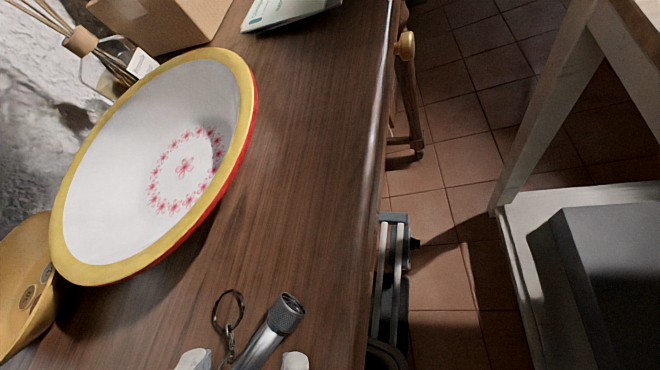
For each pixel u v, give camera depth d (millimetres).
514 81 1015
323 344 142
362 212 166
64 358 216
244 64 205
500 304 751
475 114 1020
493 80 1049
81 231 217
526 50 1047
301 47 266
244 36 324
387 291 878
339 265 157
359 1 259
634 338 463
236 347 161
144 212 245
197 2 331
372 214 173
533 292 618
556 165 840
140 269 157
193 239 214
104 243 207
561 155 846
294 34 281
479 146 962
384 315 852
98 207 239
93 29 387
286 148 215
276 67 269
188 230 155
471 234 854
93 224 225
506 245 688
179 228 156
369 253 166
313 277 160
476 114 1018
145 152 279
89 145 262
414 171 1022
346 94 213
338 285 152
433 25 1300
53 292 217
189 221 155
